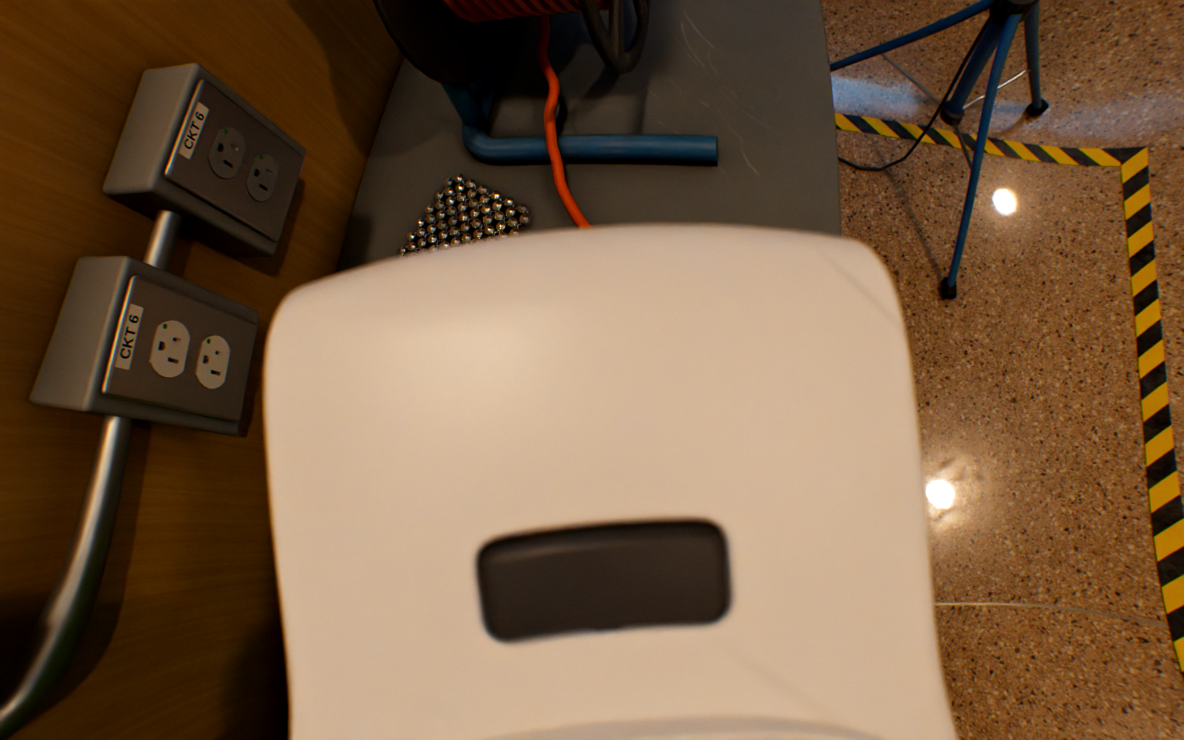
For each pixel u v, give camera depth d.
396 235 0.519
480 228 0.496
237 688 0.397
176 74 0.283
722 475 0.051
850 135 1.300
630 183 0.482
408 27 0.347
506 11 0.389
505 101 0.526
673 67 0.497
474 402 0.051
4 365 0.248
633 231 0.057
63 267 0.265
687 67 0.495
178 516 0.350
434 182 0.522
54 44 0.260
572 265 0.054
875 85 1.311
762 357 0.052
